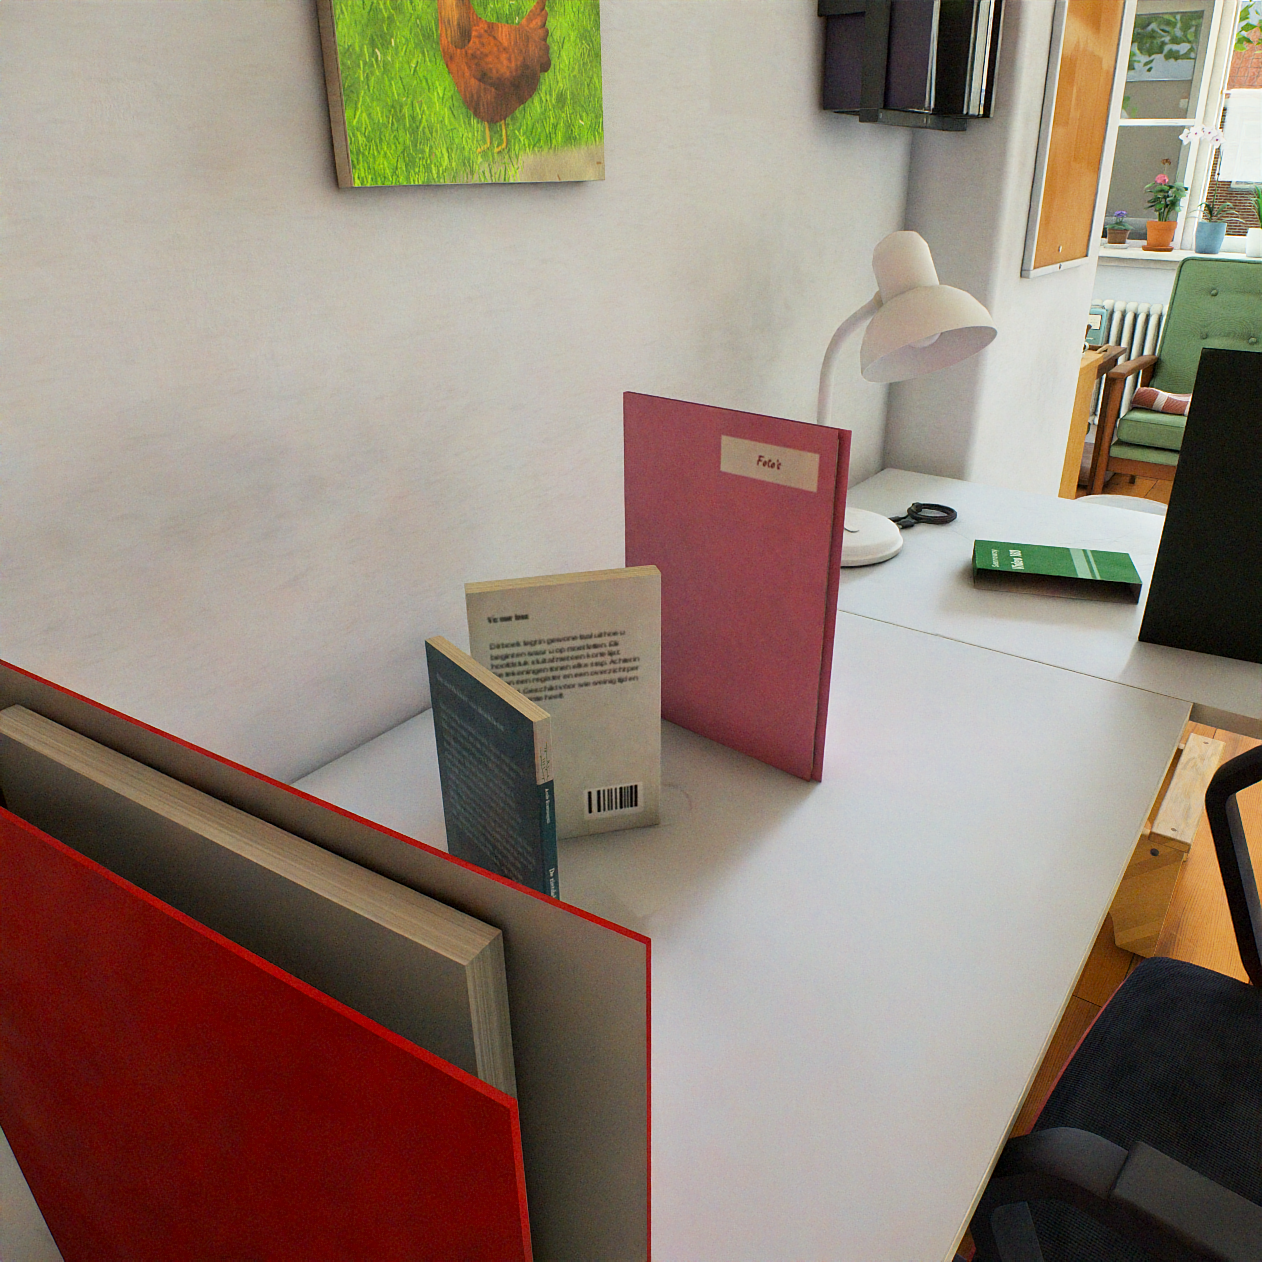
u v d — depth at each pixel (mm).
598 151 917
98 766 291
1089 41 1581
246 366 706
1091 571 1173
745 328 1250
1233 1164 730
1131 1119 768
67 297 594
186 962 222
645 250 1046
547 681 696
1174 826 1538
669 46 993
